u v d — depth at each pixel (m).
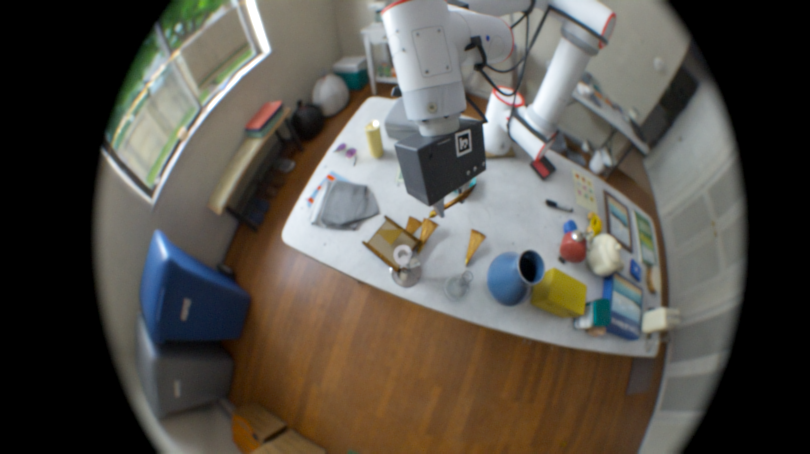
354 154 0.714
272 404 0.941
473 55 0.199
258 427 0.678
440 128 0.232
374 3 1.142
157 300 0.353
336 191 0.643
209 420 0.535
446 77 0.186
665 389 0.655
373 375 1.096
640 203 1.643
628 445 0.592
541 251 0.613
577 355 1.101
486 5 0.220
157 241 0.446
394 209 0.658
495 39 0.191
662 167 1.499
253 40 0.871
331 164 0.727
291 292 1.260
